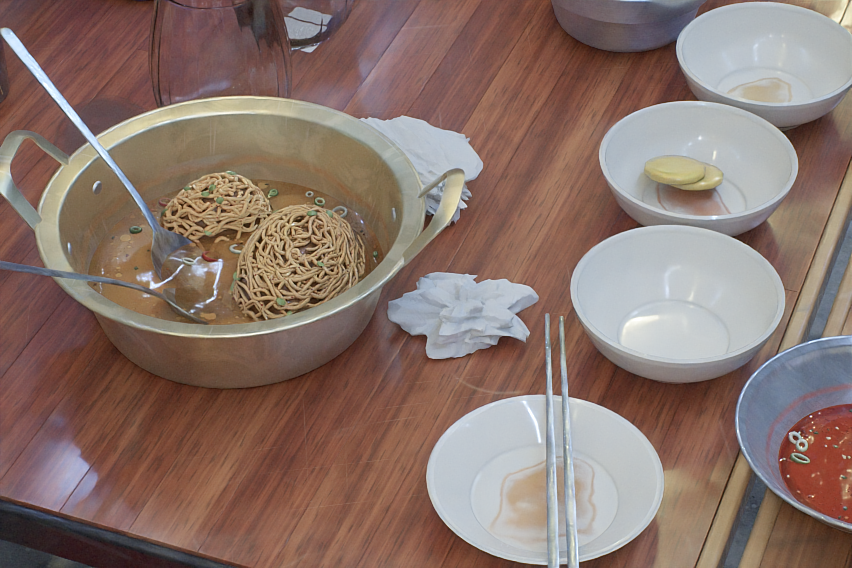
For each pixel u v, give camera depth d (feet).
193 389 3.991
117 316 3.794
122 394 3.982
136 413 3.942
